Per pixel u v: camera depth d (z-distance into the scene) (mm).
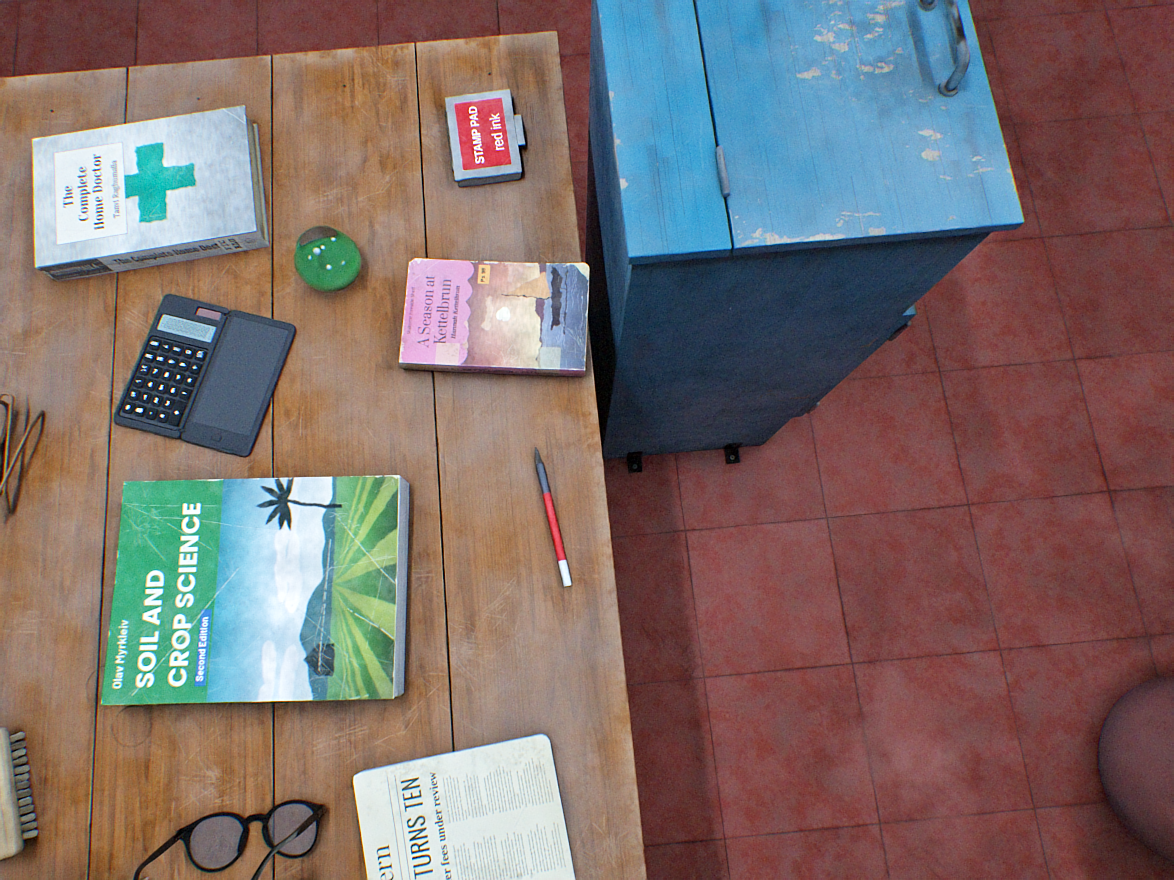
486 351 732
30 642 702
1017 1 1733
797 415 1289
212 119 791
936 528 1458
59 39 1735
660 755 1368
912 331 1551
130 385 753
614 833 660
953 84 659
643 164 657
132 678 656
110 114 831
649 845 1334
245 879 654
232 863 653
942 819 1339
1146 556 1442
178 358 758
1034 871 1319
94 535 724
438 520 724
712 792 1353
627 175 655
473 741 678
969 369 1531
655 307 767
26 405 755
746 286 737
